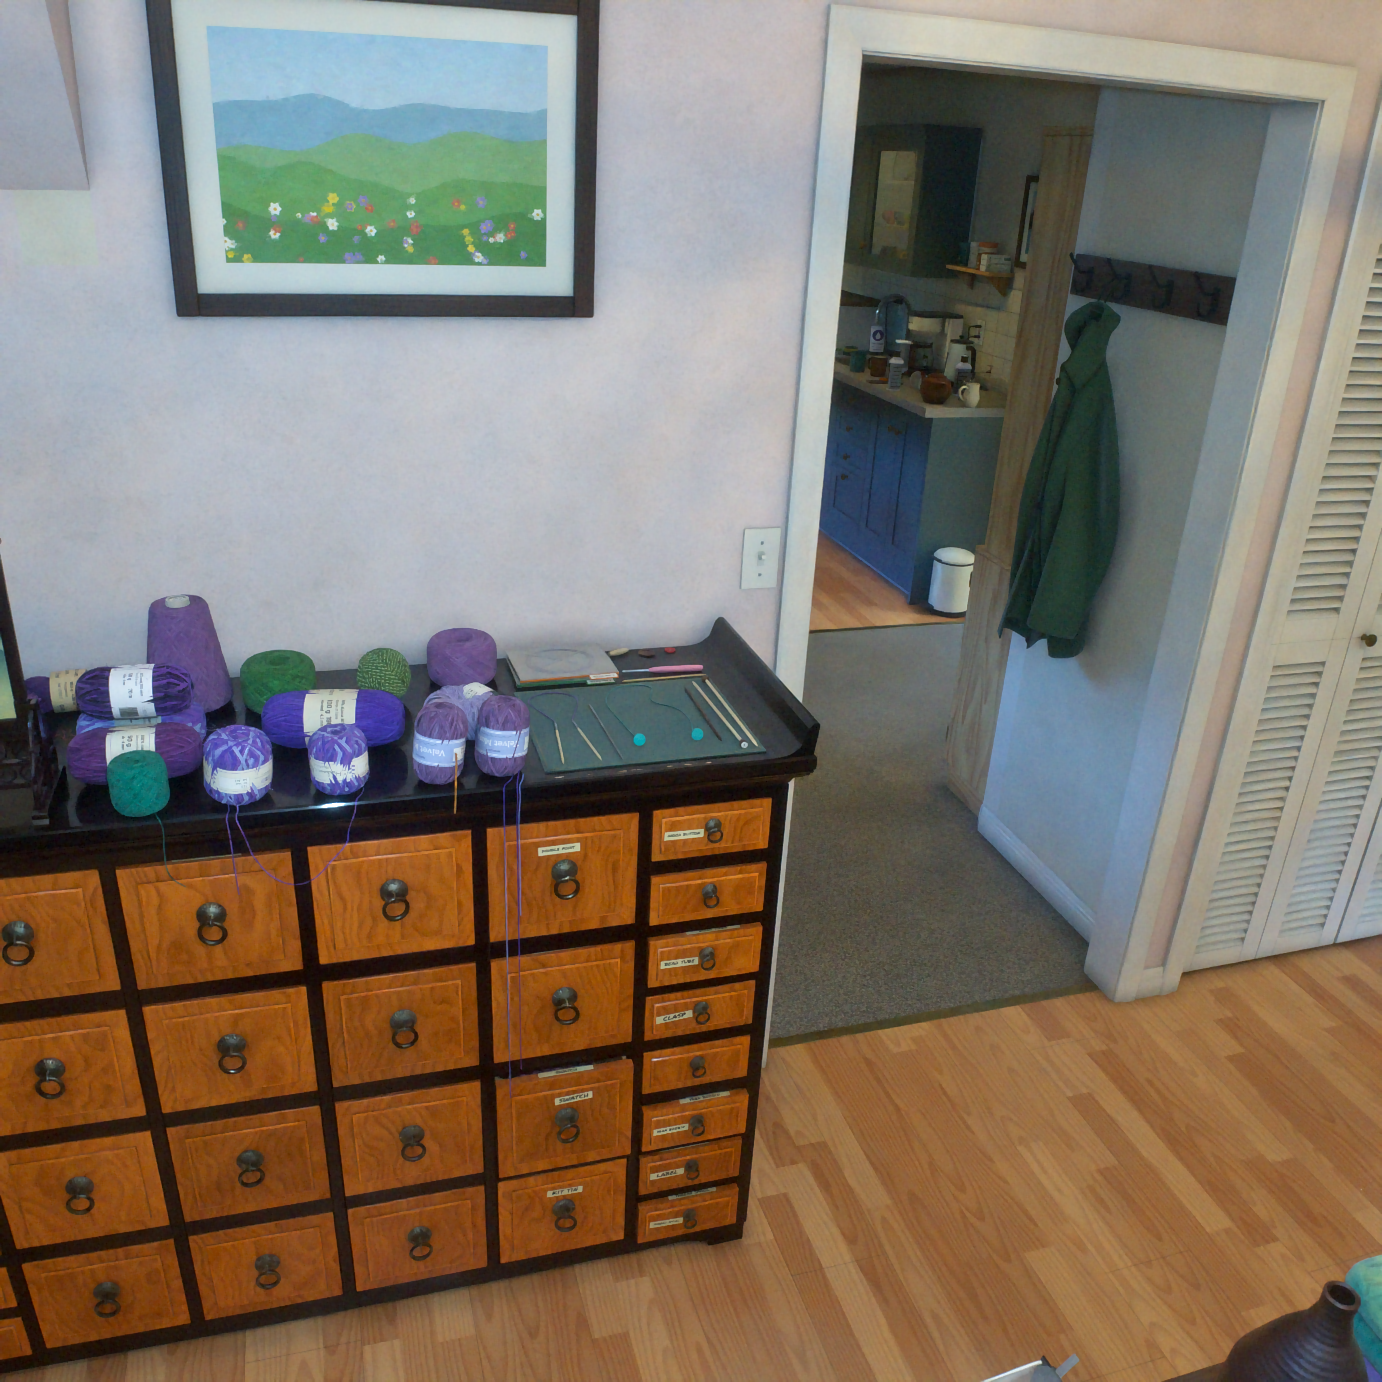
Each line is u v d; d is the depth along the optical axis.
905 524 5.529
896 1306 2.090
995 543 3.511
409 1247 1.971
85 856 1.532
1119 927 2.863
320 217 1.692
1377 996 2.968
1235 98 2.140
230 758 1.509
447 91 1.672
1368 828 2.997
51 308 1.648
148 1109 1.718
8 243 1.599
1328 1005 2.929
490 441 1.910
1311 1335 1.141
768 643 2.214
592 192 1.778
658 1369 1.957
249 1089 1.749
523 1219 2.020
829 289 1.956
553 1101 1.900
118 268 1.653
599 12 1.679
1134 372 2.799
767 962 1.946
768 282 1.935
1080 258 2.930
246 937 1.636
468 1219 1.983
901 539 5.580
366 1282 1.982
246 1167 1.795
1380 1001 2.950
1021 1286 2.138
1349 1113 2.577
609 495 2.006
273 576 1.897
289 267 1.708
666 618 2.132
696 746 1.769
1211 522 2.455
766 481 2.079
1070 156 3.005
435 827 1.665
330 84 1.626
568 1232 2.065
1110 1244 2.232
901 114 6.341
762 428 2.036
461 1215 1.975
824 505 6.388
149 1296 1.856
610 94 1.748
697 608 2.141
